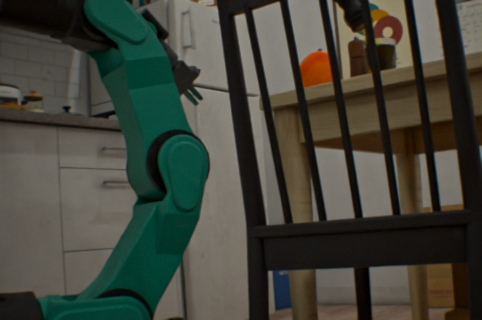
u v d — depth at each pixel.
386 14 3.757
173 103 1.475
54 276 2.425
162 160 1.406
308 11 4.081
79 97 3.361
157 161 1.416
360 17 1.554
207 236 3.037
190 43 3.034
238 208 3.229
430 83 1.345
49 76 3.228
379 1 3.785
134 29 1.410
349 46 1.755
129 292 1.361
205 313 2.968
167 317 2.842
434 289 3.391
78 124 2.548
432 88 1.342
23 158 2.379
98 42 1.429
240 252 3.204
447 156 3.530
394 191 1.018
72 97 3.326
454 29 0.937
